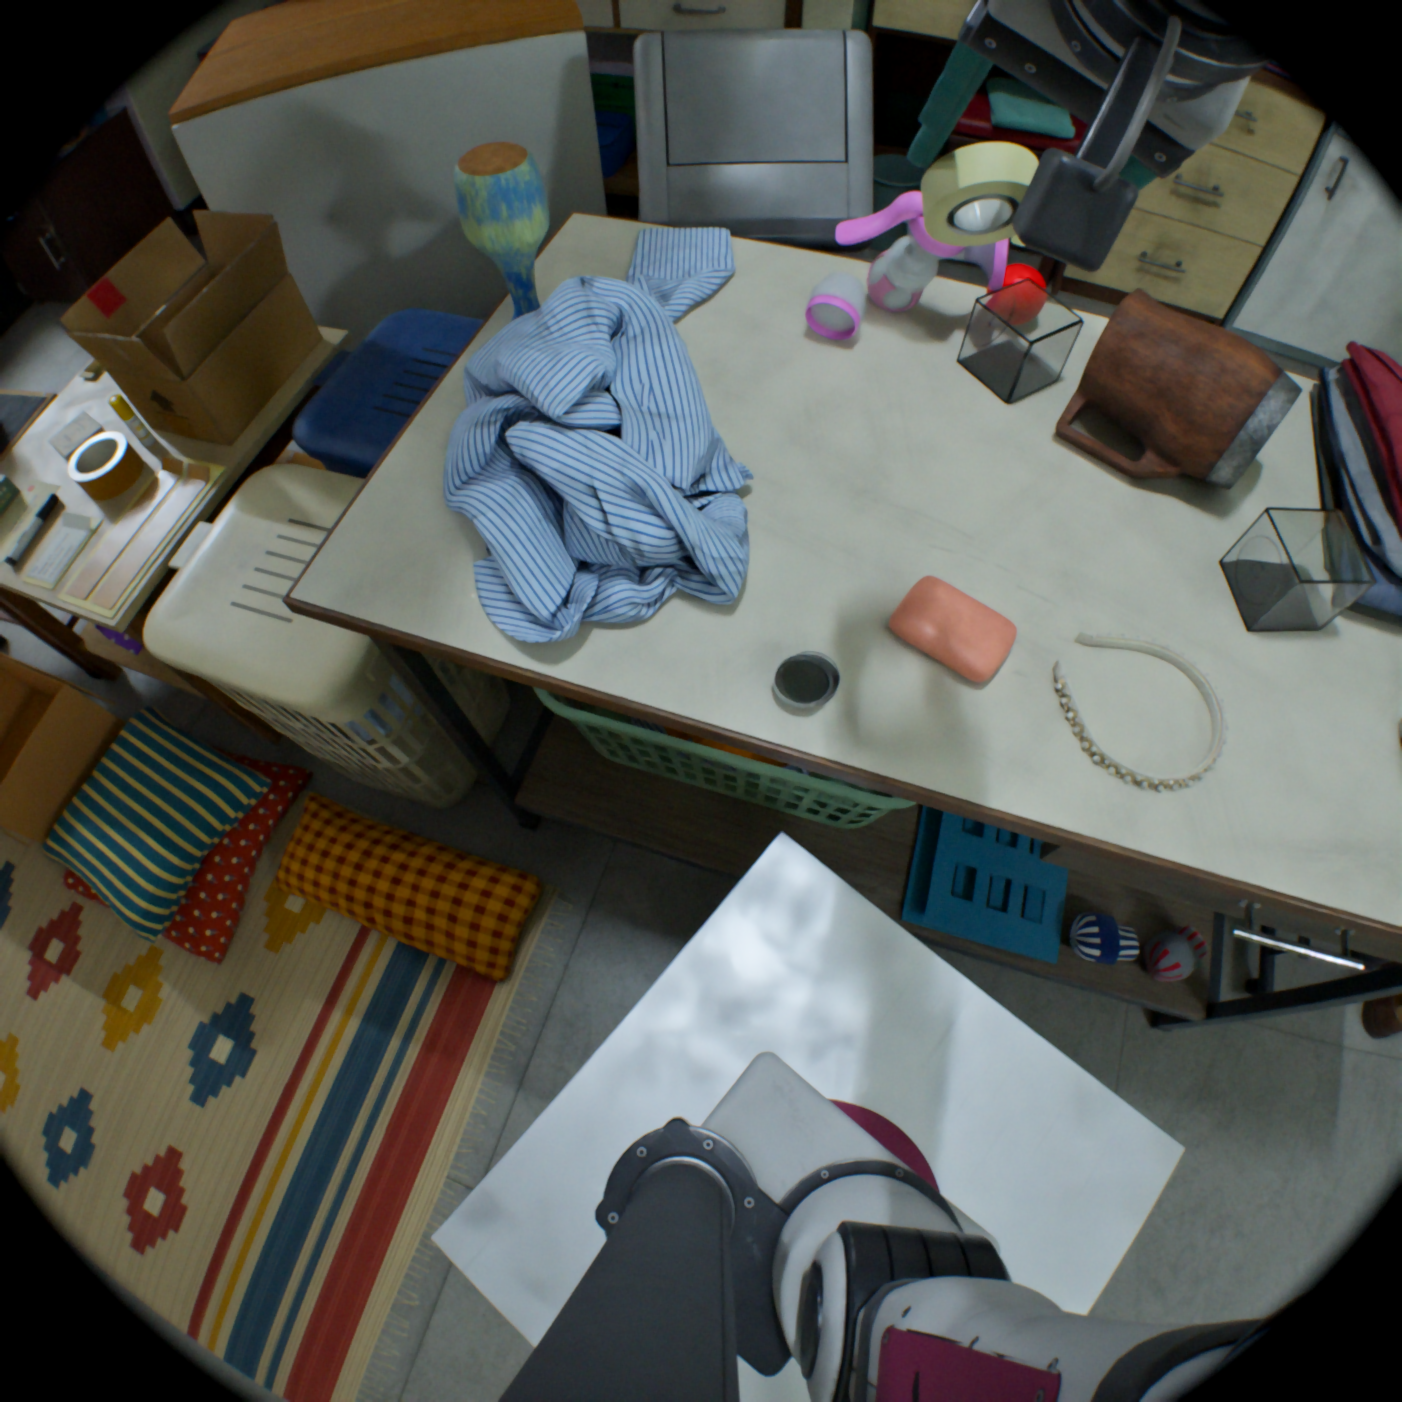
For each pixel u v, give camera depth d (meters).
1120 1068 1.095
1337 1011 1.114
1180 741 0.554
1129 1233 0.521
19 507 1.053
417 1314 0.950
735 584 0.585
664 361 0.588
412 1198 1.022
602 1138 0.565
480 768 1.029
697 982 0.620
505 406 0.589
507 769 1.342
